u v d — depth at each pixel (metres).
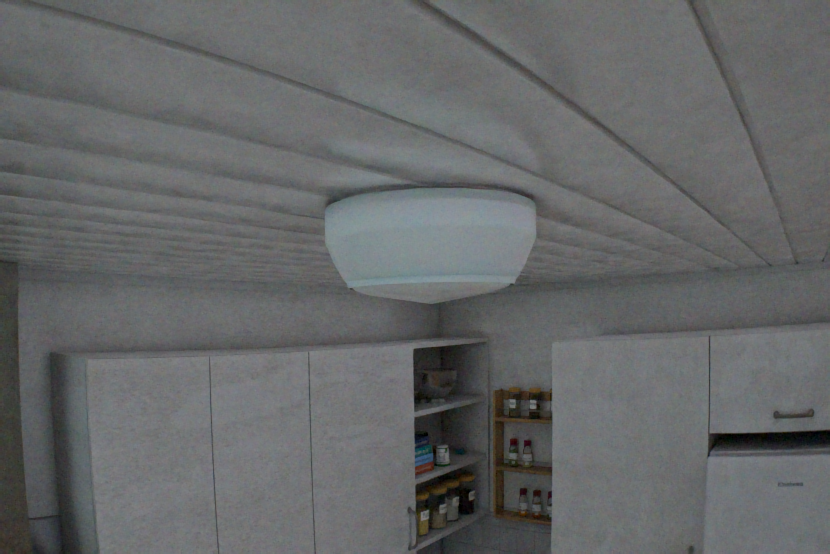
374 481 2.230
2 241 0.956
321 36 0.314
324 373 2.061
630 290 2.589
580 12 0.288
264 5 0.275
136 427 1.479
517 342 2.931
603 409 2.055
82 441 1.403
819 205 0.817
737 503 1.668
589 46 0.327
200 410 1.653
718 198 0.771
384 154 0.552
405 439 2.390
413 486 2.414
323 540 2.003
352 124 0.463
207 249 1.201
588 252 1.456
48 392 1.574
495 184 0.688
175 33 0.290
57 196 0.636
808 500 1.517
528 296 2.904
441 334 3.208
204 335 2.073
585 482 2.080
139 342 1.858
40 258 1.255
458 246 0.682
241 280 2.102
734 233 1.195
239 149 0.512
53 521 1.532
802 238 1.257
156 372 1.544
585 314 2.719
